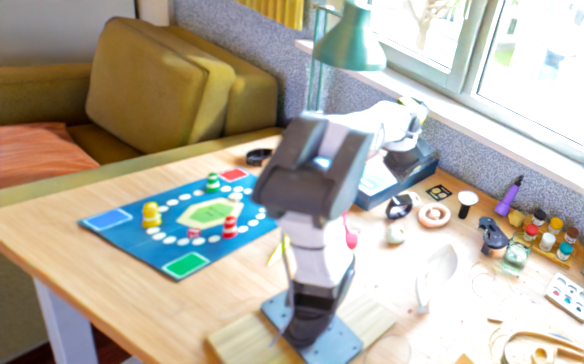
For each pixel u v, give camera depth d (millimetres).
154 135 1025
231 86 1062
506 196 1020
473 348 639
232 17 1249
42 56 1209
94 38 1303
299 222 397
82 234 569
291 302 498
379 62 726
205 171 772
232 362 488
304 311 522
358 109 1186
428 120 1111
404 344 603
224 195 731
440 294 716
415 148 717
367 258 728
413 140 697
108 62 1026
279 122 1322
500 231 900
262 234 684
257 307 569
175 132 1016
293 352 525
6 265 689
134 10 1406
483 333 672
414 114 628
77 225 578
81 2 1236
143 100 1027
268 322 548
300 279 496
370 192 831
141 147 1041
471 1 1020
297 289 513
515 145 1018
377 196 847
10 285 707
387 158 738
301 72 1219
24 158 854
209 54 1141
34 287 744
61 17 1210
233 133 1122
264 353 511
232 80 1061
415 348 604
